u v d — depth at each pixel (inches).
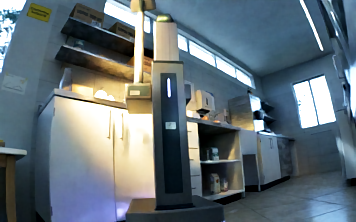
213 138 111.78
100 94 55.58
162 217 31.77
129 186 51.64
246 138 107.46
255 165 113.61
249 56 175.93
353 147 71.61
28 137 55.74
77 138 44.86
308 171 168.92
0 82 51.65
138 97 41.68
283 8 115.63
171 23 45.53
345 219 35.56
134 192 52.20
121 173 51.00
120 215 47.39
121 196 49.17
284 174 139.99
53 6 69.86
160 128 37.67
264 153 118.87
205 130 95.24
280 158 139.36
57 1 71.46
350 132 73.62
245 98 138.90
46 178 40.12
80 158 44.20
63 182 39.79
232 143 103.18
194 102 122.06
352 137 72.64
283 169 140.16
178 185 35.22
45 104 49.17
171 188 34.87
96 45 82.42
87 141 46.53
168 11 118.77
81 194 41.99
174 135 37.66
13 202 25.60
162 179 35.14
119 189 49.34
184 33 134.22
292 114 189.62
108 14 90.34
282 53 170.83
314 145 169.52
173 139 37.42
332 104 165.22
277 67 197.48
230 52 168.90
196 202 39.36
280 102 200.35
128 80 91.11
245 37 148.17
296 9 115.41
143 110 49.30
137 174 54.39
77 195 41.25
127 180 51.71
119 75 85.49
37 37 63.54
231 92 159.36
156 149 36.47
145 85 42.66
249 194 105.78
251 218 55.83
